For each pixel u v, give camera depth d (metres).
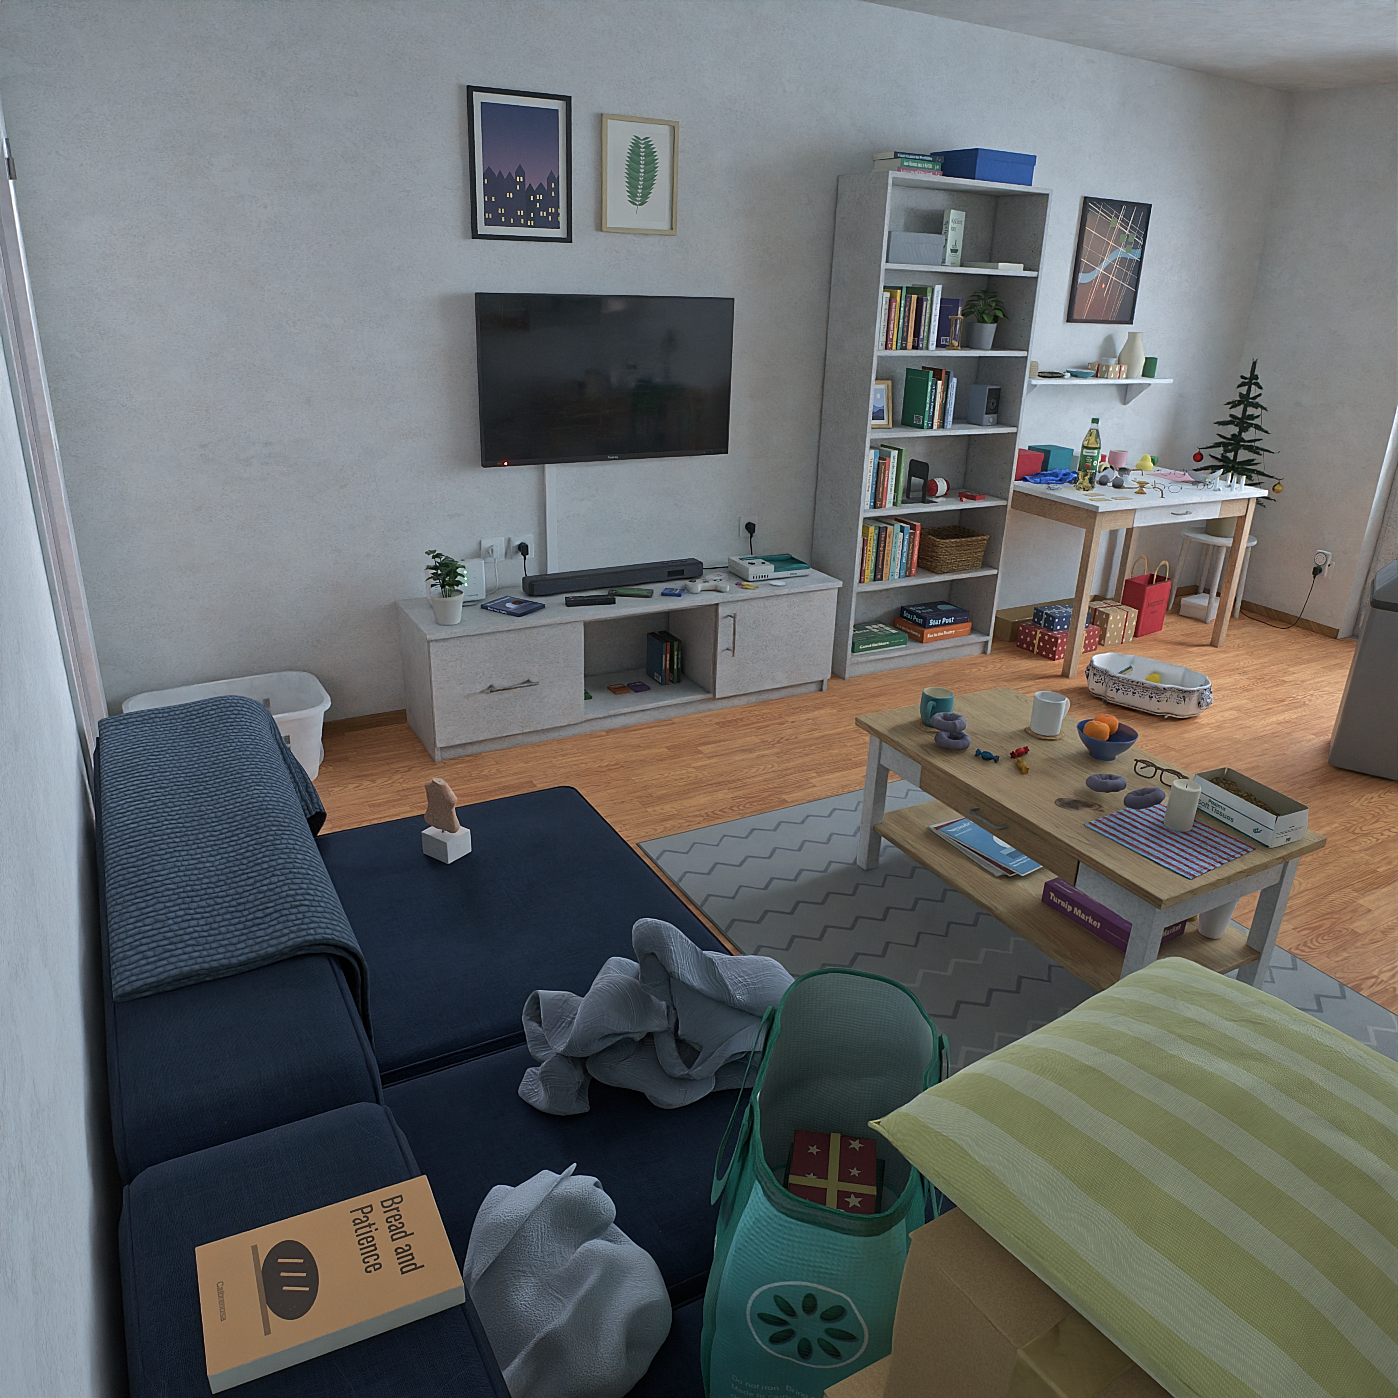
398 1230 0.912
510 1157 1.407
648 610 3.663
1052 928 2.458
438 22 3.075
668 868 2.930
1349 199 4.725
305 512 3.391
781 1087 1.356
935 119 3.997
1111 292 4.722
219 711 1.941
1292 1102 0.673
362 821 3.123
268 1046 1.153
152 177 2.870
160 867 1.451
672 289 3.730
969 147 4.114
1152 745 3.841
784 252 3.890
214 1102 1.076
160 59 2.781
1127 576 5.338
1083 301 4.660
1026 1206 0.650
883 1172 1.293
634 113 3.448
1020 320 4.227
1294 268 5.008
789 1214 0.924
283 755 2.068
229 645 3.419
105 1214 1.063
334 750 3.567
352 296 3.232
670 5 3.378
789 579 4.036
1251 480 4.965
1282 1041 0.735
